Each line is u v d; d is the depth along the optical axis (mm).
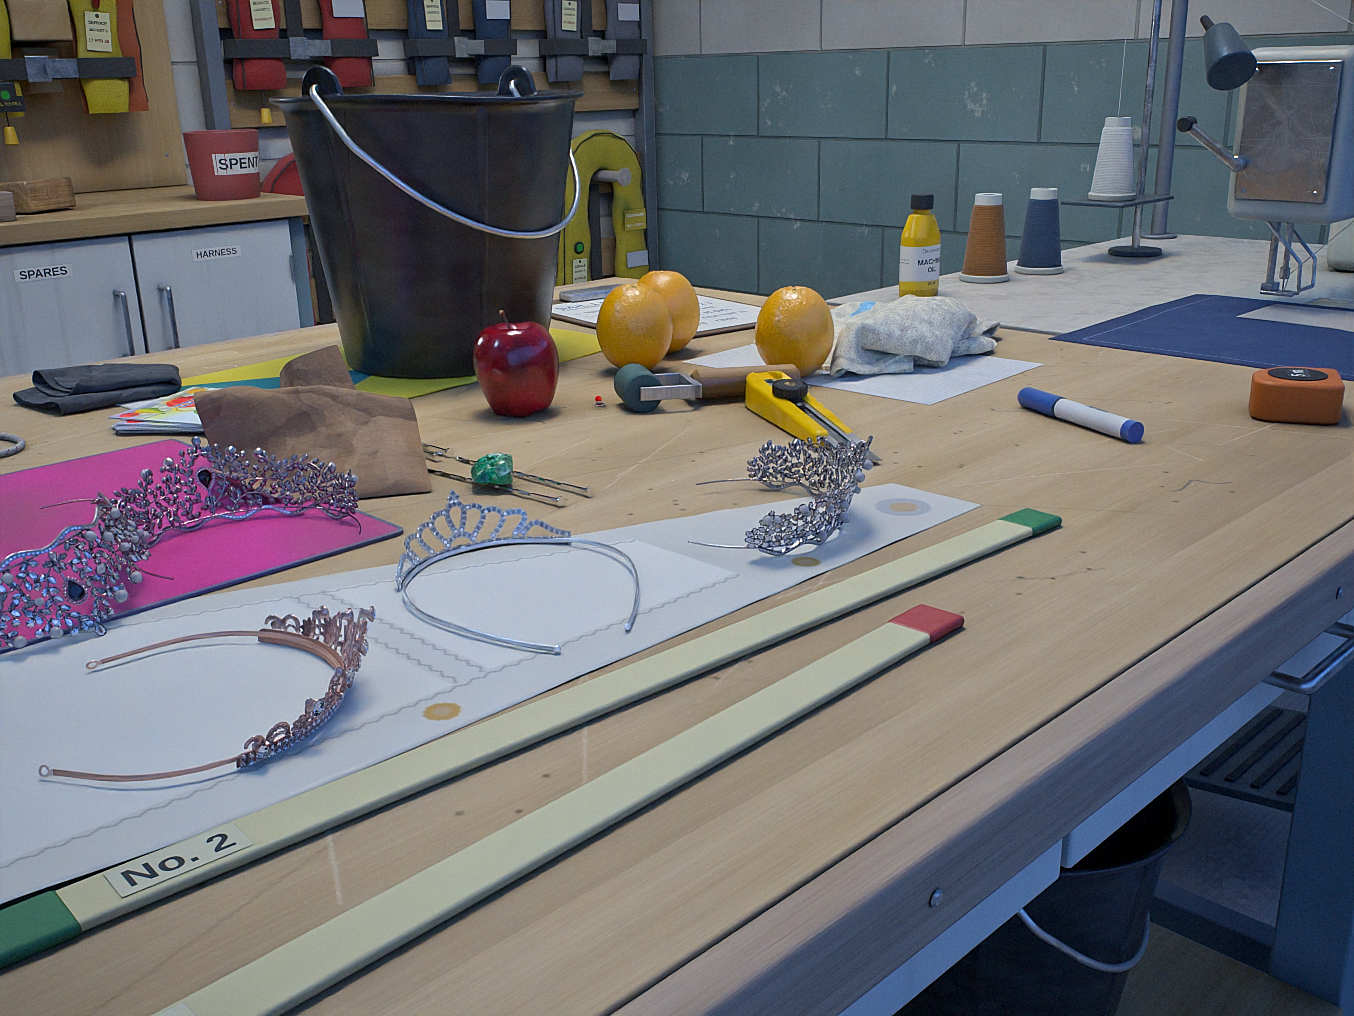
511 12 3514
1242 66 1392
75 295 2356
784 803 531
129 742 592
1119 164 1890
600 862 494
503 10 3424
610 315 1261
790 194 3690
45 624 718
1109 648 665
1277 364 1267
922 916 502
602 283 1855
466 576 778
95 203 2596
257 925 462
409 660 668
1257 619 699
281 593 759
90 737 597
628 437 1069
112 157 2875
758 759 566
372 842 511
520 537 831
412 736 591
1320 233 2711
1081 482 928
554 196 1293
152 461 1023
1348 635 922
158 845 506
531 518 880
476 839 511
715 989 425
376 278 1247
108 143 2862
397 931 447
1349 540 806
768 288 3834
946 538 824
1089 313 1550
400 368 1285
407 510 902
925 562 768
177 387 1241
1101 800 599
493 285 1263
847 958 469
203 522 866
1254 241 2126
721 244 3925
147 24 2866
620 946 447
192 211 2462
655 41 3917
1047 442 1028
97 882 479
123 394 1211
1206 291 1679
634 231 3918
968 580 756
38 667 670
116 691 642
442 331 1264
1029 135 3124
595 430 1093
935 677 638
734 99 3752
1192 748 817
